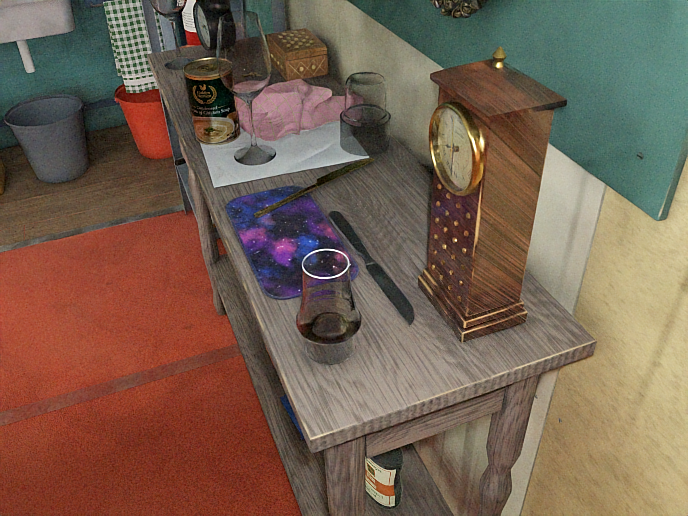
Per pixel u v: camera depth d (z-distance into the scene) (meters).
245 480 1.469
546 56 0.685
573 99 0.662
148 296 1.992
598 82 0.621
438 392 0.661
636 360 0.689
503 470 0.883
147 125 2.568
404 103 1.083
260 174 1.019
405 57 1.035
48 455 1.536
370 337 0.727
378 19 1.065
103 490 1.457
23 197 2.480
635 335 0.681
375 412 0.643
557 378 0.847
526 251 0.677
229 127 1.092
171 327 1.879
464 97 0.579
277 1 1.558
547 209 0.775
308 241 0.871
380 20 1.059
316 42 1.321
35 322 1.913
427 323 0.742
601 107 0.626
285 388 0.685
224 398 1.662
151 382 1.713
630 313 0.680
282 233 0.888
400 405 0.649
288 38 1.341
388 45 1.085
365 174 1.011
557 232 0.768
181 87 1.310
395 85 1.099
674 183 0.571
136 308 1.949
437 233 0.719
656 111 0.562
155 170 2.611
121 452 1.538
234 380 1.710
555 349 0.703
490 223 0.633
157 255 2.158
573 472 0.866
